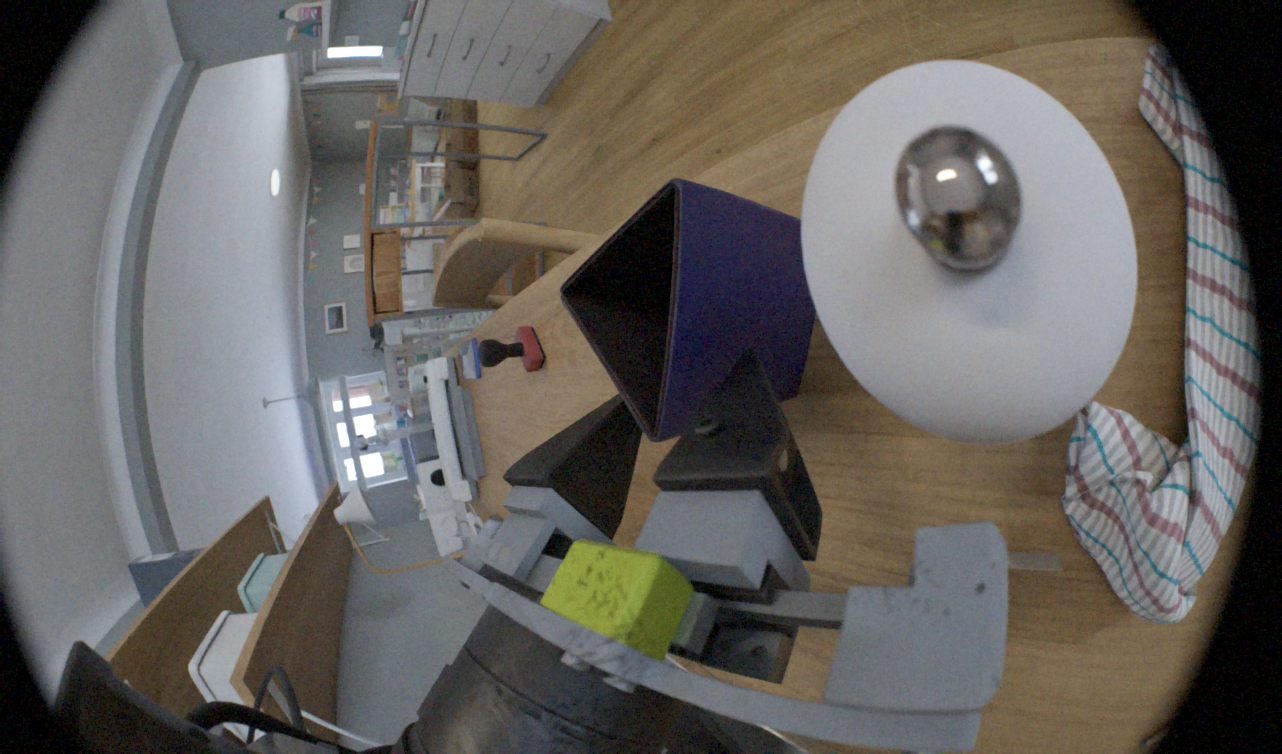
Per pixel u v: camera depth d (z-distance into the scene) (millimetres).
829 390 148
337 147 4231
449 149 2969
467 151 2821
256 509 881
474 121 2862
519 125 2065
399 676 530
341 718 377
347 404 4903
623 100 1228
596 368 307
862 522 139
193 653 272
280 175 2929
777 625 68
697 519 63
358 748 322
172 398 1059
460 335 4109
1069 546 55
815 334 150
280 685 266
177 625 264
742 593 59
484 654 59
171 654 204
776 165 145
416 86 1282
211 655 210
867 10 431
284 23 687
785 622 58
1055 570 59
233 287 1989
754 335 122
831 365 146
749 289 113
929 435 111
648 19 994
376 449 5350
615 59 1203
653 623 52
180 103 512
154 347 885
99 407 428
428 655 610
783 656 61
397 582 925
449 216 2987
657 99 1086
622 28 1117
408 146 4632
